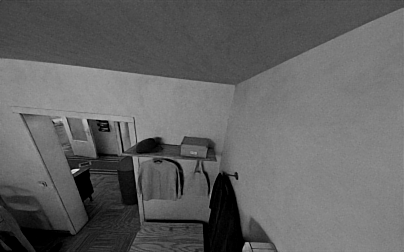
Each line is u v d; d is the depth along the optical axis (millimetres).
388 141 165
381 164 170
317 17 196
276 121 388
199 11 206
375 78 183
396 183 155
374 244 168
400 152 154
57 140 1114
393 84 165
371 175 179
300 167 292
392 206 156
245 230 535
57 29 320
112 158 3071
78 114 874
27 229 1338
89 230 1444
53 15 259
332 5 172
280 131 367
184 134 981
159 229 1218
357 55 206
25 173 1068
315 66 278
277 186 361
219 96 875
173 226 1258
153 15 227
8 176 1074
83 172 1605
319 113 259
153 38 312
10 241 1227
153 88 838
